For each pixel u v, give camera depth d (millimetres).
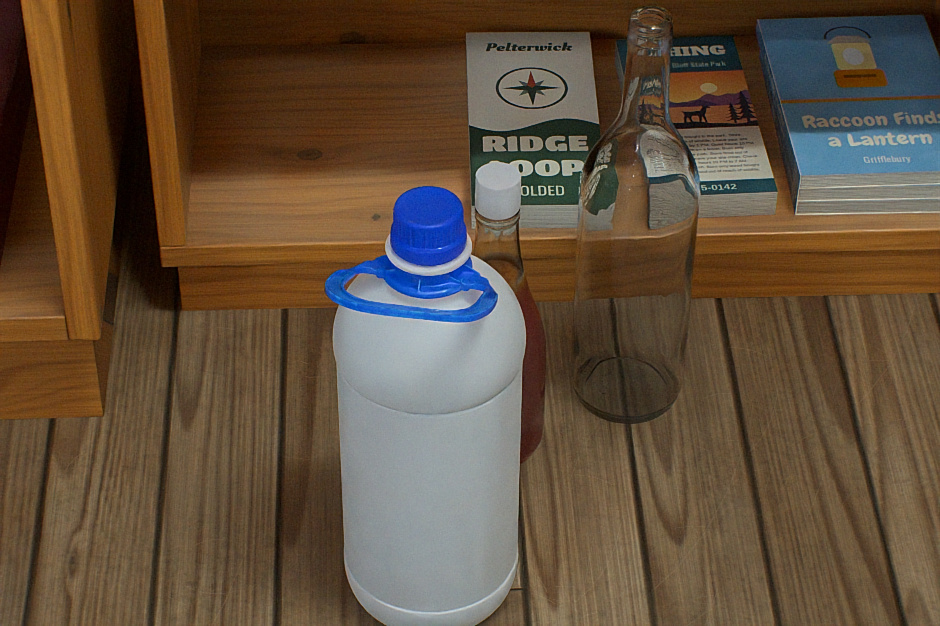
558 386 1715
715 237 1725
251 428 1680
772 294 1791
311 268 1754
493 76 1836
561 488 1636
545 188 1728
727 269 1772
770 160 1792
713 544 1596
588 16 1903
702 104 1809
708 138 1776
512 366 1395
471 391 1378
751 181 1736
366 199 1752
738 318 1773
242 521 1610
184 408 1695
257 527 1606
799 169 1719
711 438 1674
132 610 1548
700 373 1726
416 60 1890
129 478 1641
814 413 1694
